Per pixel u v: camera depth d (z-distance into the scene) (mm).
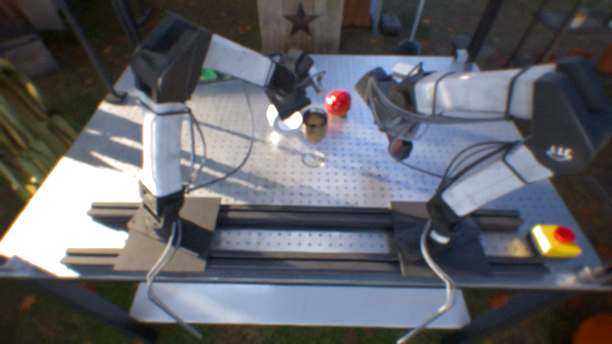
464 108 470
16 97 1112
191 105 1075
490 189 505
